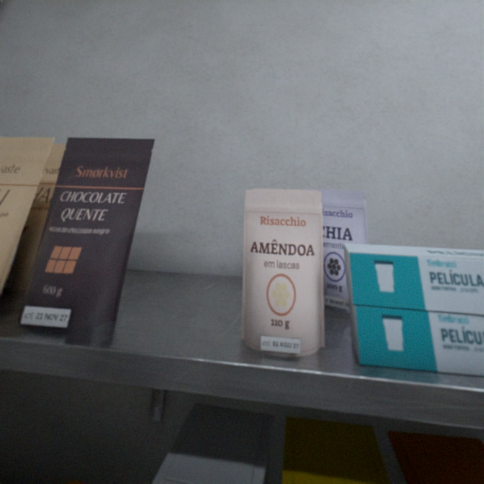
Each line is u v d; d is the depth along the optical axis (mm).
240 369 296
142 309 414
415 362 296
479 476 336
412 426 455
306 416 474
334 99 686
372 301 319
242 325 348
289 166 637
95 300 370
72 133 736
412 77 684
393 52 716
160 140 699
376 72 700
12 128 764
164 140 698
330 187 610
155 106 737
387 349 303
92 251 388
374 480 328
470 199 569
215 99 724
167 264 589
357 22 763
